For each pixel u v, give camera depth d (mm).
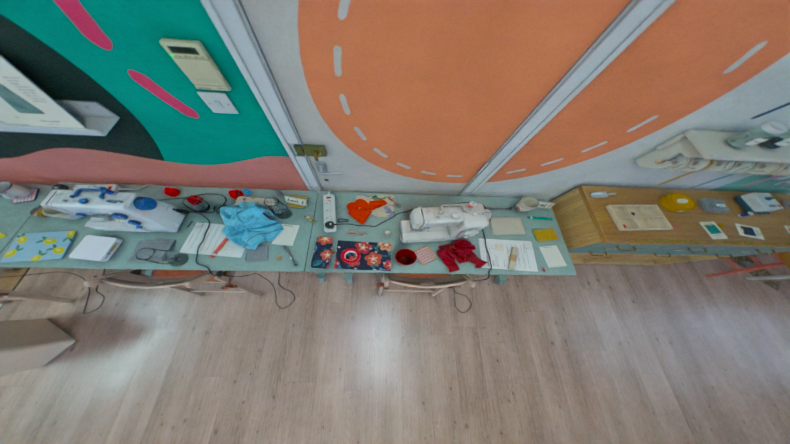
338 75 656
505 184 1283
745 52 581
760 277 1943
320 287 1762
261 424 1379
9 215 1133
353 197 1309
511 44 571
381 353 1588
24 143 965
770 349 1766
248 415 1394
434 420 1440
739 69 625
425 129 867
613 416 1508
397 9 503
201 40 565
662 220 1171
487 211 1014
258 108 771
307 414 1414
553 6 495
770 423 1546
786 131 725
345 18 520
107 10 507
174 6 498
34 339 1352
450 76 656
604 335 1735
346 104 756
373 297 1754
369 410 1442
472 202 958
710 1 482
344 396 1466
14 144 972
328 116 807
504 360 1616
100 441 1302
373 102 747
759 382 1656
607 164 1080
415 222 971
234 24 521
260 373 1493
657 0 472
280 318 1647
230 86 688
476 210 990
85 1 491
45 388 1391
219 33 536
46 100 682
